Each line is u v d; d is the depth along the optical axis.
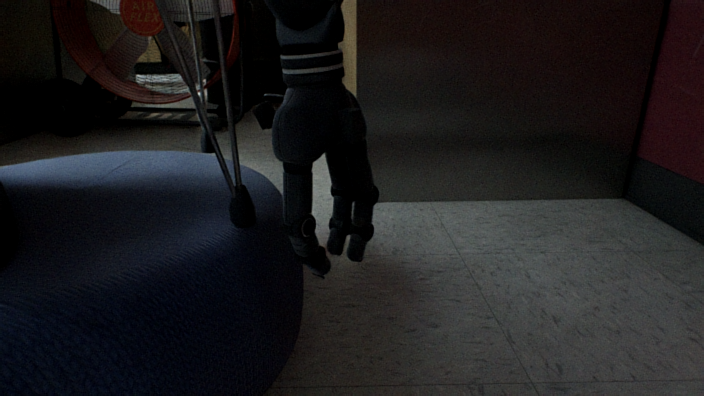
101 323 0.358
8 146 1.565
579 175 1.008
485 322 0.611
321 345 0.571
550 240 0.837
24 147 1.549
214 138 0.438
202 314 0.407
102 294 0.368
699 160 0.823
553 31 0.902
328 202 1.031
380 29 0.898
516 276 0.720
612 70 0.930
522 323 0.607
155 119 1.773
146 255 0.414
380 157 0.989
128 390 0.366
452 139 0.977
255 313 0.454
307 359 0.548
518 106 0.953
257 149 1.482
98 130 1.790
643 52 0.918
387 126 0.966
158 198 0.551
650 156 0.950
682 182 0.859
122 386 0.363
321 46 0.407
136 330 0.368
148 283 0.386
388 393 0.496
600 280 0.705
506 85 0.938
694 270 0.730
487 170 1.002
